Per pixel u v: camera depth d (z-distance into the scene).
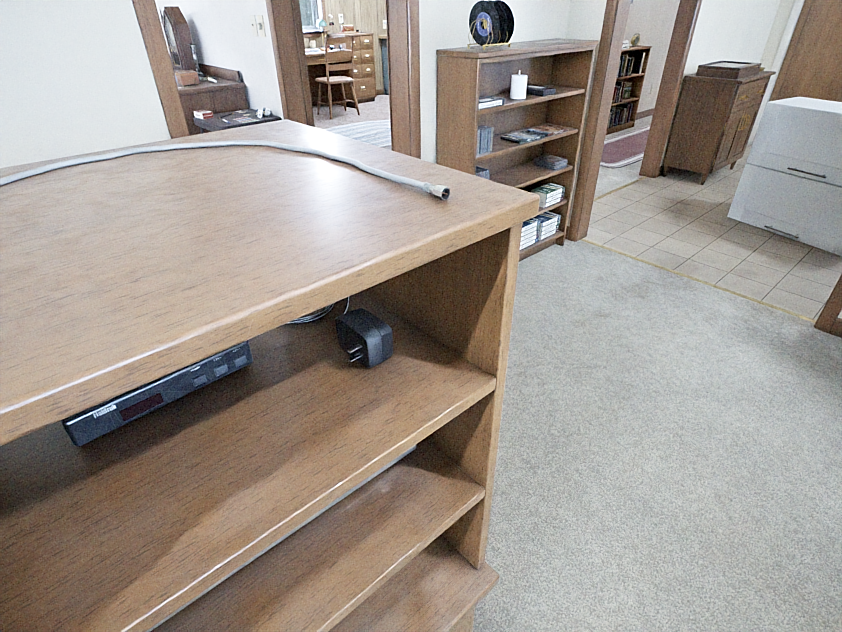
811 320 2.322
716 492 1.531
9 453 0.469
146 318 0.281
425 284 0.591
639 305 2.460
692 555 1.361
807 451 1.662
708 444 1.695
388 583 0.764
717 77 3.637
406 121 2.179
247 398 0.530
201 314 0.284
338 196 0.449
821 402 1.862
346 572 0.569
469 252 0.510
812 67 4.494
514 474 1.601
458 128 2.172
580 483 1.567
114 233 0.385
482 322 0.537
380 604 0.737
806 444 1.690
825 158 2.831
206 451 0.468
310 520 0.617
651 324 2.317
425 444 0.731
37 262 0.344
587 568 1.333
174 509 0.415
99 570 0.371
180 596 0.359
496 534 1.421
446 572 0.777
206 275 0.324
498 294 0.501
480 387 0.541
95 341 0.262
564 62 2.580
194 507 0.416
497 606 1.254
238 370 0.570
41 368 0.243
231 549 0.384
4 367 0.245
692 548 1.377
